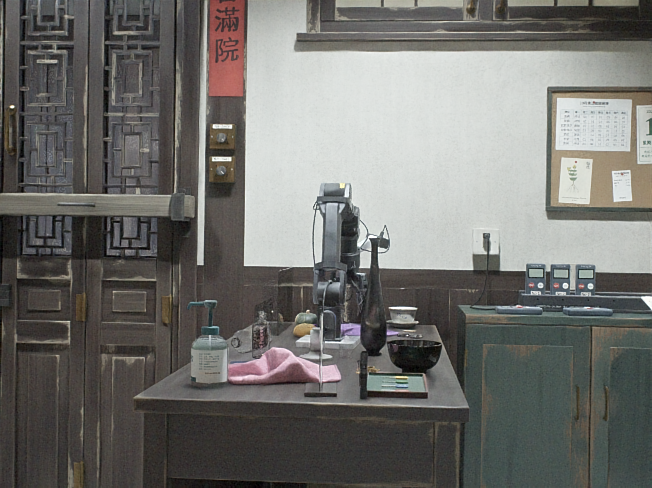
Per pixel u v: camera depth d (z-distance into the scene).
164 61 3.004
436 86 2.943
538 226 2.920
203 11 3.002
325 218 2.377
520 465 2.548
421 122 2.948
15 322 3.051
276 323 2.903
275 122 2.986
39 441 3.057
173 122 3.005
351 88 2.965
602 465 2.532
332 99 2.970
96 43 3.022
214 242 3.002
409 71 2.950
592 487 2.534
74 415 3.037
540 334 2.543
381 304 2.158
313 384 1.693
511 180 2.926
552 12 2.920
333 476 1.573
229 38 2.991
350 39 2.936
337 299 2.335
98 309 3.028
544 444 2.542
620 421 2.525
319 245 2.977
